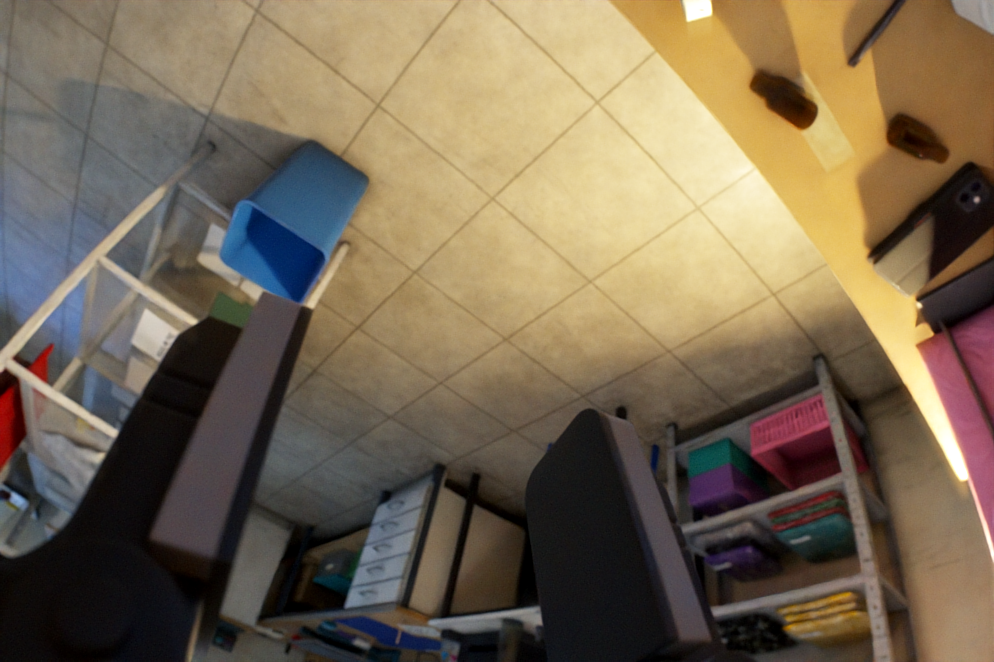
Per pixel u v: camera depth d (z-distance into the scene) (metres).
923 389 0.640
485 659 1.894
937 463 1.425
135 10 1.222
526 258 1.612
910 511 1.419
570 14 1.100
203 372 0.053
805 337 1.612
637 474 0.069
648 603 0.054
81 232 1.906
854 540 1.401
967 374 0.486
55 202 1.810
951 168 0.431
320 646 2.602
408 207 1.558
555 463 0.082
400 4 1.145
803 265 1.430
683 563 0.059
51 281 2.197
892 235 0.492
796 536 1.433
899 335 0.587
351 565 3.063
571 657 0.061
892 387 1.686
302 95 1.352
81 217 1.843
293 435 2.698
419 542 2.312
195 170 1.591
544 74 1.210
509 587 2.507
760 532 1.543
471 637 2.034
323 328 2.026
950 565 1.224
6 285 2.321
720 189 1.327
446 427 2.349
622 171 1.351
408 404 2.278
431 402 2.235
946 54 0.363
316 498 3.243
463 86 1.267
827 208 0.497
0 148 1.653
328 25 1.204
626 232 1.479
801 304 1.526
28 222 1.928
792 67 0.412
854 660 1.292
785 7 0.379
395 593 2.151
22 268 2.178
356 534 3.007
